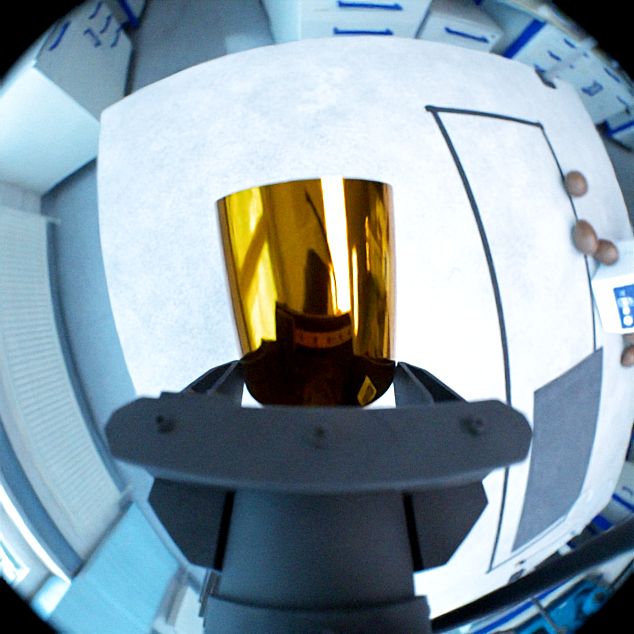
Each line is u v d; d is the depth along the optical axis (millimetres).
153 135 319
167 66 1043
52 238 1108
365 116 335
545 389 387
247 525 55
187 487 71
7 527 400
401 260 357
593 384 399
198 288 347
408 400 111
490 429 54
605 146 1227
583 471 427
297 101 328
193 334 352
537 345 382
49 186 953
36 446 687
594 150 355
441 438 53
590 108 839
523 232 363
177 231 338
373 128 338
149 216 333
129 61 1001
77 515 745
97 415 1223
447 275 362
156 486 69
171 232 338
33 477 652
